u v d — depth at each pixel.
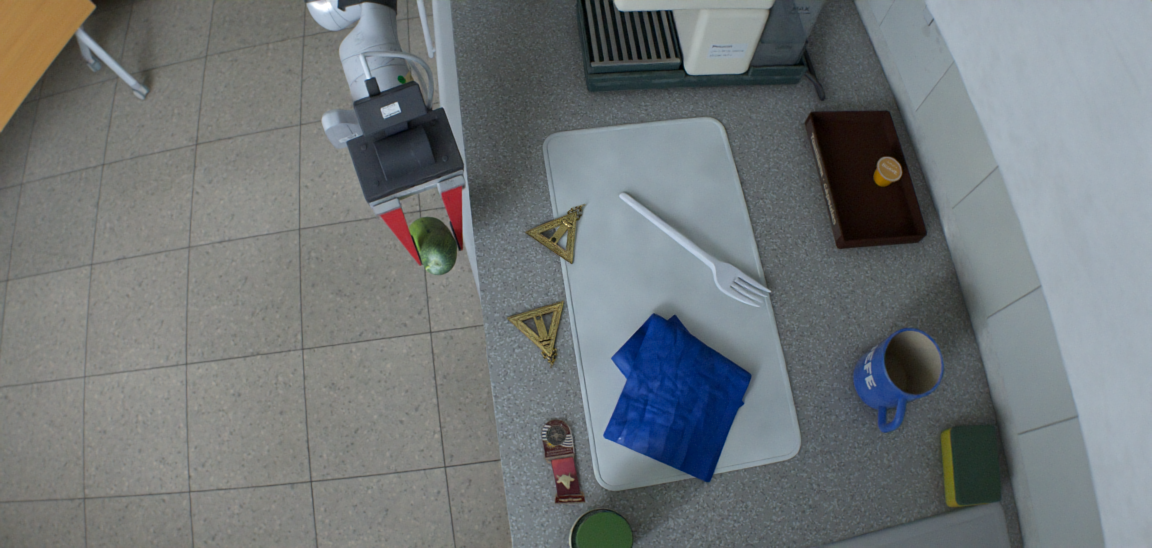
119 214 1.878
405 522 1.626
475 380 1.742
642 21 0.954
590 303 0.851
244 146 1.951
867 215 0.896
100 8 2.147
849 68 0.978
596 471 0.787
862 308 0.856
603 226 0.884
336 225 1.872
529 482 0.783
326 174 1.922
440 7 1.077
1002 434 0.803
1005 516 0.769
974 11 0.334
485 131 0.928
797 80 0.942
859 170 0.918
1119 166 0.252
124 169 1.927
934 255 0.882
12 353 1.730
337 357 1.754
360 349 1.762
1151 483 0.246
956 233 0.867
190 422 1.688
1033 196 0.316
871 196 0.905
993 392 0.818
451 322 1.789
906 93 0.933
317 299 1.803
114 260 1.830
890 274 0.872
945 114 0.842
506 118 0.935
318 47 2.069
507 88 0.951
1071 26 0.264
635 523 0.770
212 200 1.894
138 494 1.620
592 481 0.785
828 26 1.004
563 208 0.891
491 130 0.929
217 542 1.591
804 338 0.842
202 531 1.598
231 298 1.799
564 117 0.937
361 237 1.861
